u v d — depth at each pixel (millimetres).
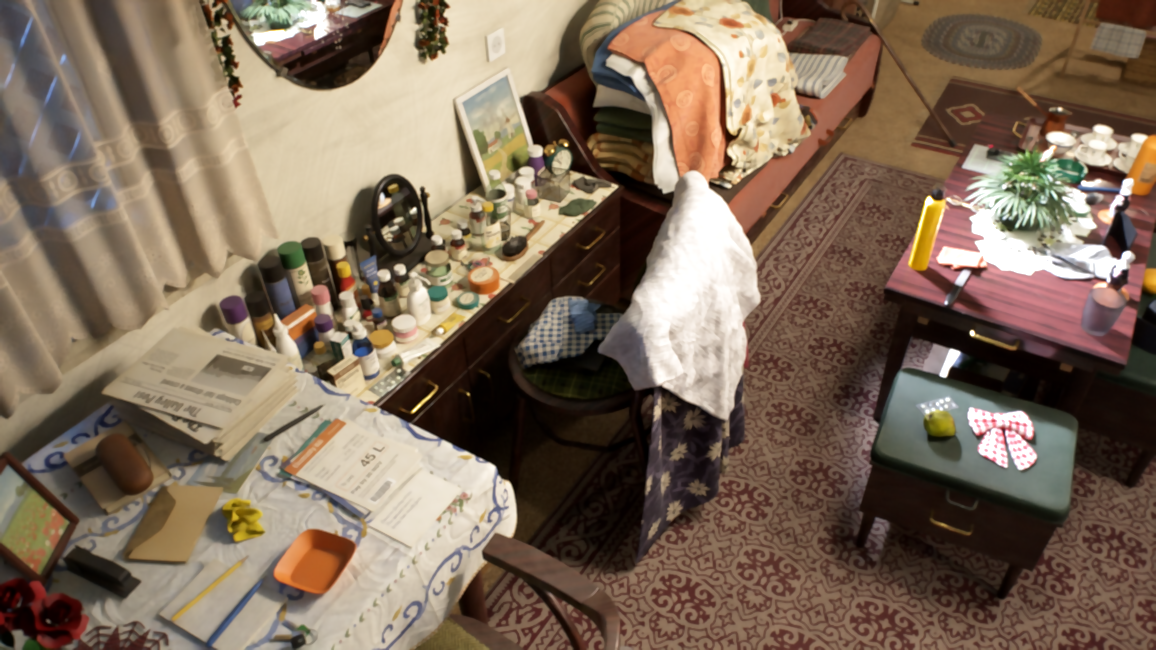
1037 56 4900
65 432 1665
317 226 2247
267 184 2057
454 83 2530
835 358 2947
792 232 3536
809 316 3121
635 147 2832
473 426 2466
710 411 2136
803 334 3046
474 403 2428
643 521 2183
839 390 2828
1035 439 2094
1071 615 2188
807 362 2934
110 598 1380
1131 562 2305
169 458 1610
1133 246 2412
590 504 2484
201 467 1589
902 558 2329
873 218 3610
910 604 2221
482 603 1831
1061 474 2014
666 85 2518
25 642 1320
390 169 2417
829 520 2429
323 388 1750
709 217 1989
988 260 2366
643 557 2344
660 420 2015
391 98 2324
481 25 2547
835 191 3778
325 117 2143
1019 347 2172
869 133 4199
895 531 2397
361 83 2210
